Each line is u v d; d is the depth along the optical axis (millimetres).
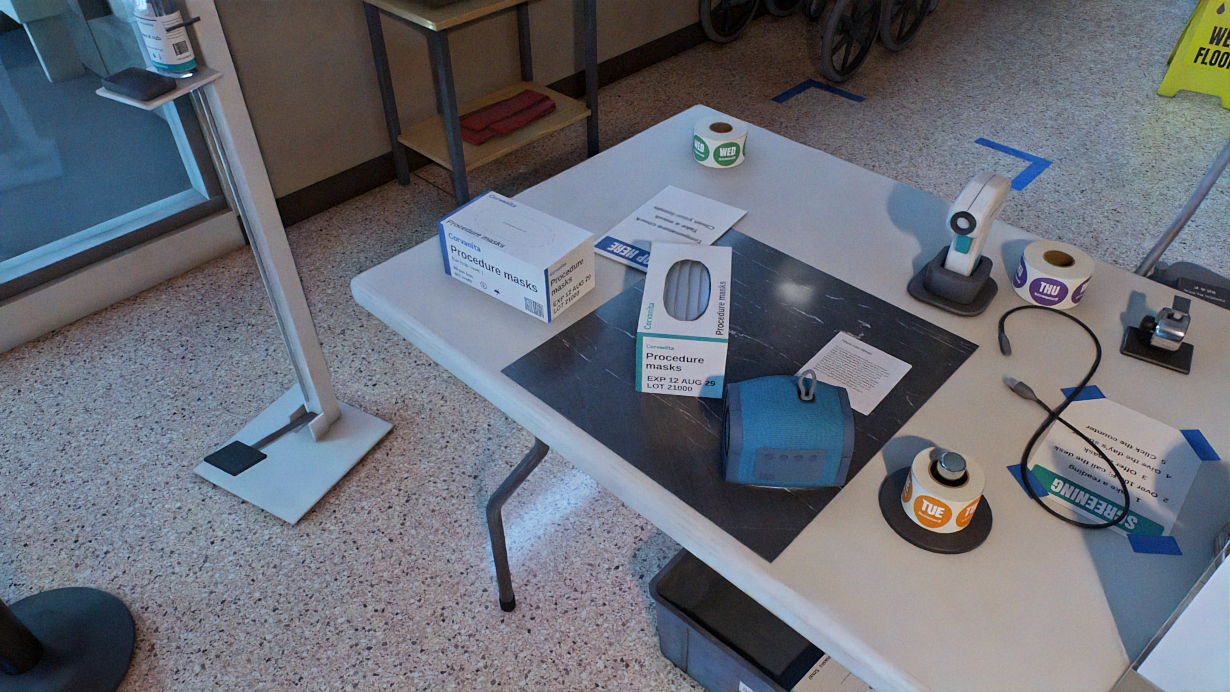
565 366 1022
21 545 1723
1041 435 938
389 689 1492
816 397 839
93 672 1484
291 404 2003
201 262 2453
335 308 2302
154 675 1513
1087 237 2552
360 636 1569
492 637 1567
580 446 932
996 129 3078
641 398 981
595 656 1538
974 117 3150
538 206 1298
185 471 1869
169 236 2352
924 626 763
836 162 1399
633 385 997
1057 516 852
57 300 2207
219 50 1389
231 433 1955
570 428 948
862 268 1175
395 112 2627
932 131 3067
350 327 2241
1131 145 2985
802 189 1334
